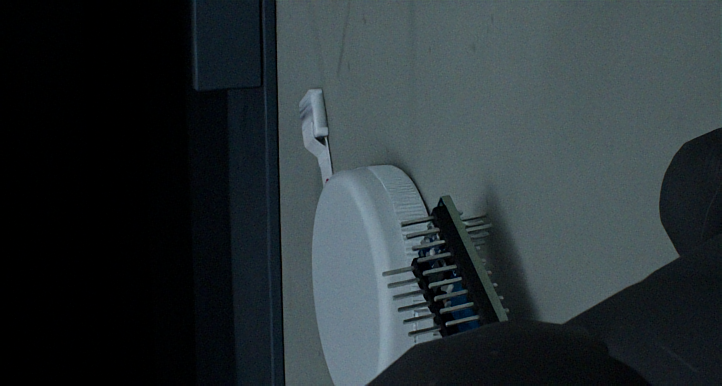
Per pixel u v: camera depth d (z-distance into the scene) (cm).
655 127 22.1
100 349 76.1
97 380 75.6
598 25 23.6
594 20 23.7
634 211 23.0
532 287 26.8
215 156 47.7
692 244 13.9
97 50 69.5
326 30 37.0
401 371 7.6
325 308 34.2
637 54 22.4
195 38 40.7
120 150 65.2
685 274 8.2
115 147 66.4
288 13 40.1
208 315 50.7
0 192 72.9
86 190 74.2
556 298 25.8
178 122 52.8
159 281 58.8
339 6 35.9
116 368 71.8
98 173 71.9
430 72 30.6
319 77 37.9
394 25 32.4
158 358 60.5
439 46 30.0
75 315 75.3
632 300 8.0
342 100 36.3
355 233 31.7
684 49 21.1
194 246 51.9
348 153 36.1
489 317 26.1
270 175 42.0
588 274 24.6
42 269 74.3
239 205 45.2
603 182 23.9
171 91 53.6
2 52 71.6
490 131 28.0
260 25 41.2
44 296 74.6
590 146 24.2
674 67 21.4
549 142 25.6
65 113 73.1
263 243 42.8
